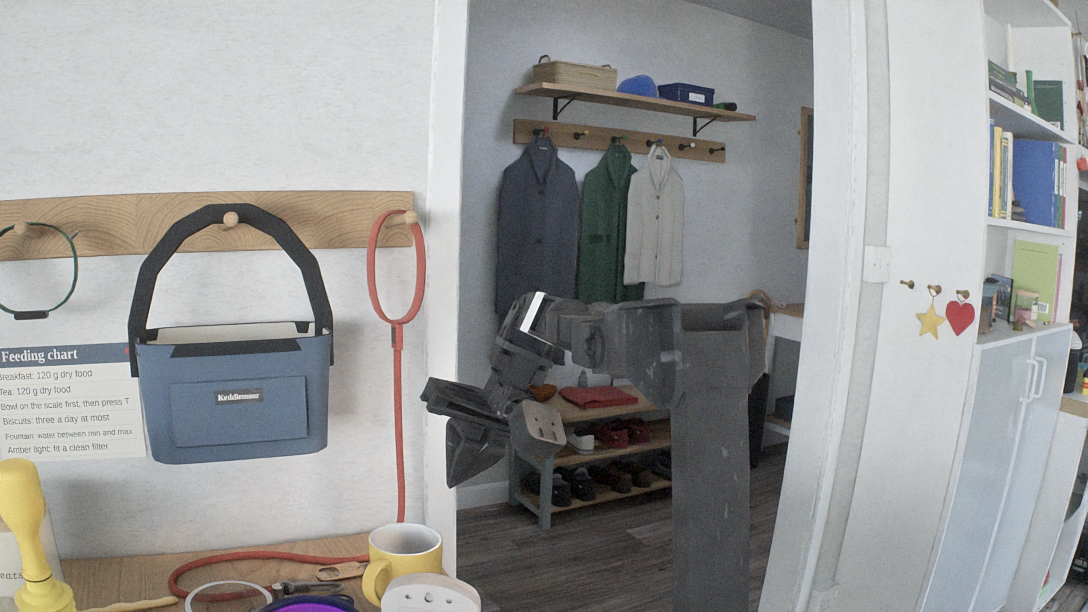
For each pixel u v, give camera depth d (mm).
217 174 894
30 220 762
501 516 2930
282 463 997
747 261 3554
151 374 759
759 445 3487
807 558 1620
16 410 794
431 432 1085
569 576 2442
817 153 1556
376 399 1053
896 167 1536
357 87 965
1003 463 1562
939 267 1447
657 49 3105
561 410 2849
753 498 3125
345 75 954
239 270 930
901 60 1479
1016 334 1529
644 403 2975
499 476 3061
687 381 386
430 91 1016
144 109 830
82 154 798
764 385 3422
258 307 950
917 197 1489
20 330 788
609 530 2820
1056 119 1666
